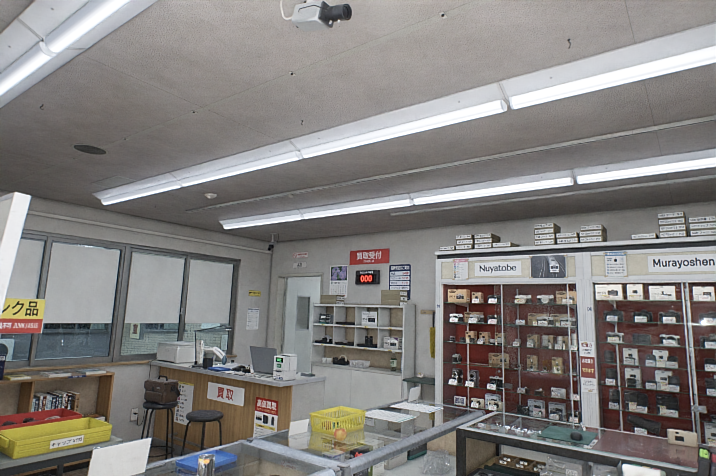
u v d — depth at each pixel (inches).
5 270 38.64
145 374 201.76
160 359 202.95
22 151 121.49
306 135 103.09
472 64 72.36
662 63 66.16
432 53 69.70
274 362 160.61
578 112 87.82
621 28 62.25
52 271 177.55
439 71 74.76
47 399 162.96
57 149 118.98
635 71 68.15
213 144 111.54
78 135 108.58
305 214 178.91
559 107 86.02
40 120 100.39
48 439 98.20
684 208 152.19
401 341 202.86
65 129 105.11
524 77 74.97
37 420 112.90
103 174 140.43
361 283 223.68
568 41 65.10
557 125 94.01
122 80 81.30
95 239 190.60
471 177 131.01
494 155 112.14
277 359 159.90
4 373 161.25
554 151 108.60
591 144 103.52
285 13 61.47
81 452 103.40
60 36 63.38
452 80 77.48
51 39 64.71
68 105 92.31
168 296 216.88
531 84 75.73
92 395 183.42
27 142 114.51
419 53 69.81
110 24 63.71
